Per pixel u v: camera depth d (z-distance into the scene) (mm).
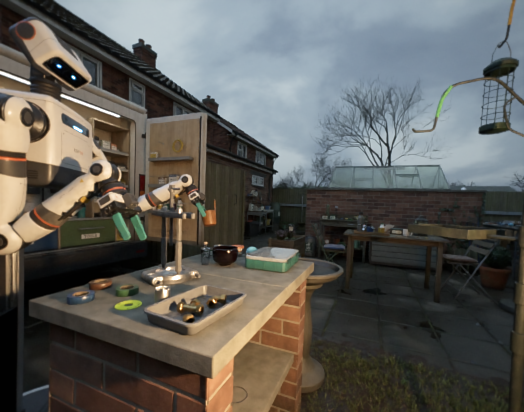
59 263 2441
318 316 2504
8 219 681
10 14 5574
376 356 1851
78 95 2588
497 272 3542
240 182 4862
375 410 1359
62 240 2601
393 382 1589
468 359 1874
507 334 2291
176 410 541
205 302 712
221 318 622
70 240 2670
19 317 918
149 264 3797
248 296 778
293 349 1210
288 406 1229
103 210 667
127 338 550
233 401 907
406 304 2903
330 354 1865
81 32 6452
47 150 745
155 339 519
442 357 1889
